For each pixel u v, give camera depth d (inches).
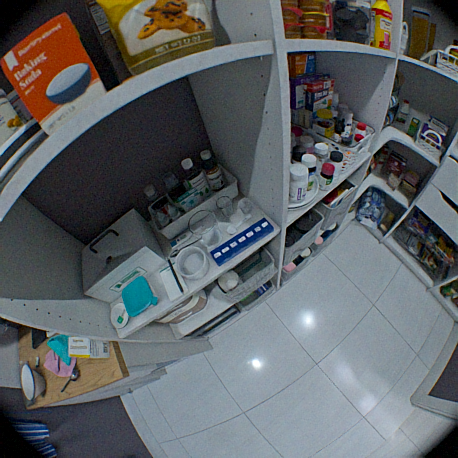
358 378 28.28
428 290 32.64
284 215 17.87
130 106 14.00
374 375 27.11
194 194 20.45
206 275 18.53
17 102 4.05
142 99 14.23
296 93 19.77
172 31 4.75
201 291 28.62
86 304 14.38
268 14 4.48
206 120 18.97
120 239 17.84
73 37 2.60
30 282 8.57
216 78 11.56
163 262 19.76
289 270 39.57
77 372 12.29
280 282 42.04
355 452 14.27
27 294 7.67
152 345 21.49
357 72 16.58
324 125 22.81
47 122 4.13
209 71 11.53
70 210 16.32
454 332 20.94
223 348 41.54
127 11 3.07
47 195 13.28
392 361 27.29
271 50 6.00
